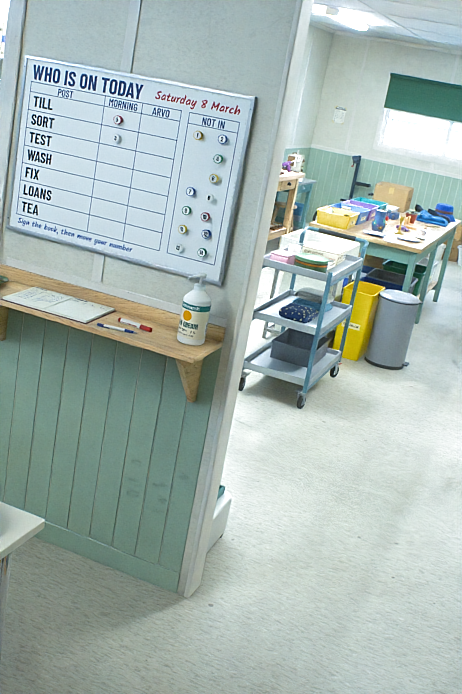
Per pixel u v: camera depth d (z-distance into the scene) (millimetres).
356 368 6296
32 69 2983
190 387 2949
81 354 3175
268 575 3483
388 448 4965
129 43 2836
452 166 11477
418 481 4601
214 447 3048
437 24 8090
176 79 2809
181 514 3165
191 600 3229
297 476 4408
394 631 3257
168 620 3088
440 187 11592
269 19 2653
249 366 5358
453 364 6829
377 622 3295
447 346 7313
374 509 4202
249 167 2783
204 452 3076
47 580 3189
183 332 2837
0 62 5397
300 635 3136
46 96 2985
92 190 2998
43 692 2629
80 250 3085
